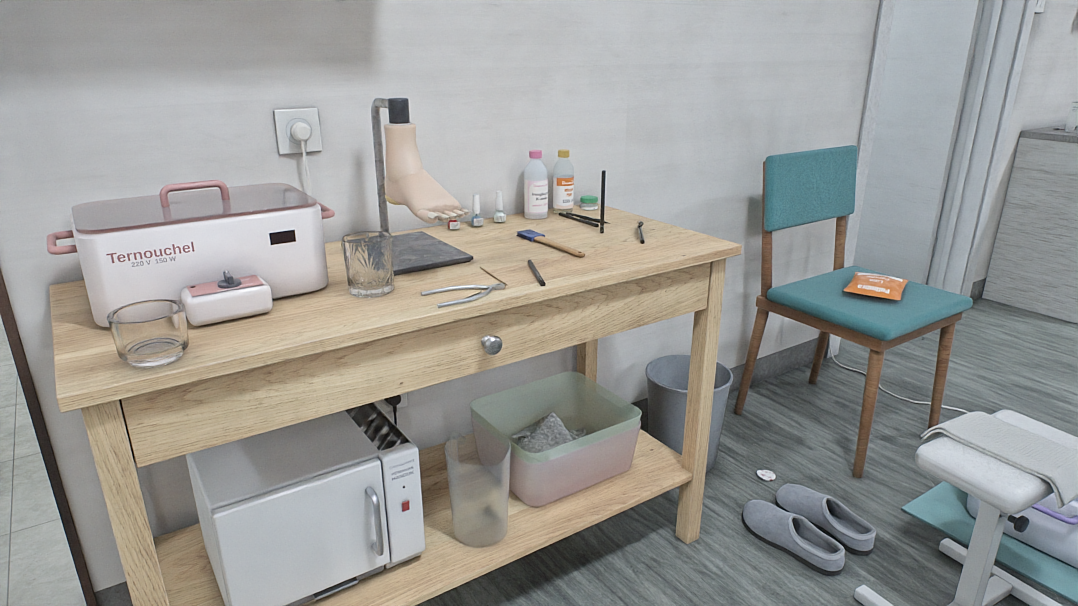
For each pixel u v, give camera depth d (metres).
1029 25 2.833
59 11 1.123
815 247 2.476
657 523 1.790
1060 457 1.293
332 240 1.489
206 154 1.305
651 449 1.745
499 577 1.610
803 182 2.089
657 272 1.344
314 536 1.203
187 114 1.268
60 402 0.839
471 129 1.593
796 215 2.098
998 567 1.637
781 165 2.020
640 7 1.753
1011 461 1.287
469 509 1.522
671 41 1.840
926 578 1.605
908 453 2.092
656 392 1.928
